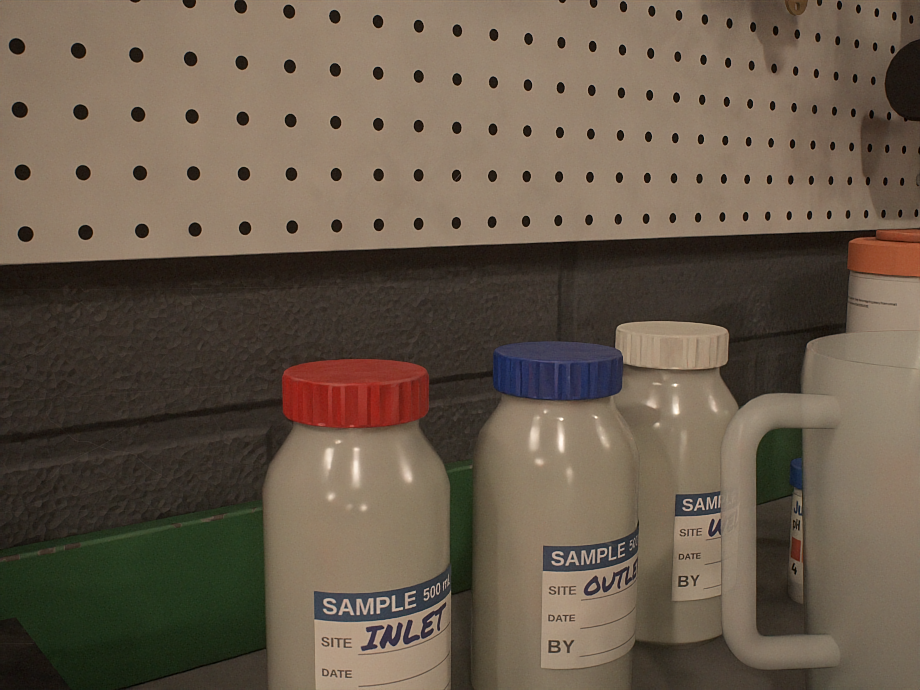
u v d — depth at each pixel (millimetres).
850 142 819
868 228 848
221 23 494
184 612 520
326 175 538
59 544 482
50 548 477
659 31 674
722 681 518
